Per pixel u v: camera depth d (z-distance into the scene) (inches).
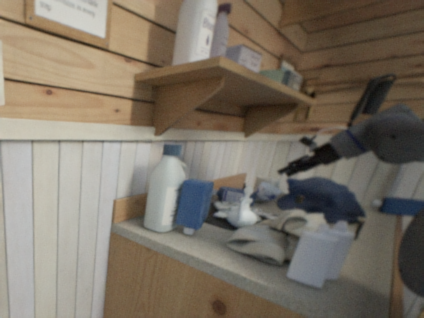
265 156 66.19
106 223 32.88
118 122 29.41
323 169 63.14
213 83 26.62
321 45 60.15
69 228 28.98
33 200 25.00
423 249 14.70
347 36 56.74
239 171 57.45
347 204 37.26
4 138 20.82
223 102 44.07
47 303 29.96
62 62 22.97
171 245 26.77
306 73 62.42
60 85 23.45
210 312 24.12
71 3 21.64
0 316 26.14
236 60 31.36
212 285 23.55
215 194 46.63
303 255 19.88
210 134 42.87
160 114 32.10
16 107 21.41
